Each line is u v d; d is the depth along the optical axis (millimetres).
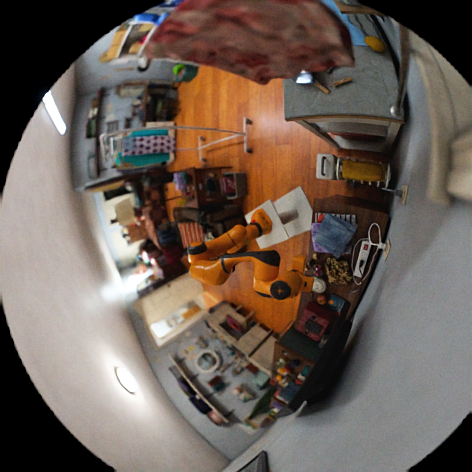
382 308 344
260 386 1938
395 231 462
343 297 919
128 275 4943
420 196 230
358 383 217
